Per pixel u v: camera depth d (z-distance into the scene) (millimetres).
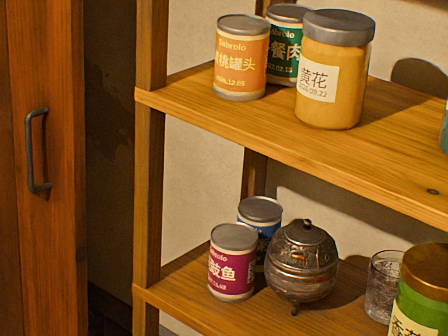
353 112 1150
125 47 1751
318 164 1074
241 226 1387
